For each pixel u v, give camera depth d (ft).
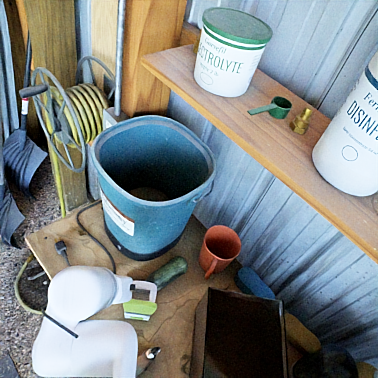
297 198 2.657
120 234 2.869
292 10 2.010
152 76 2.767
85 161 3.424
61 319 1.331
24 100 5.401
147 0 2.197
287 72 2.250
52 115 3.427
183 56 2.136
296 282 3.112
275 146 1.696
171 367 2.558
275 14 2.121
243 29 1.702
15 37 5.460
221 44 1.675
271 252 3.214
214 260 2.868
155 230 2.632
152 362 2.555
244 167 2.984
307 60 2.087
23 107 5.482
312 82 2.153
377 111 1.253
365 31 1.748
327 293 2.850
